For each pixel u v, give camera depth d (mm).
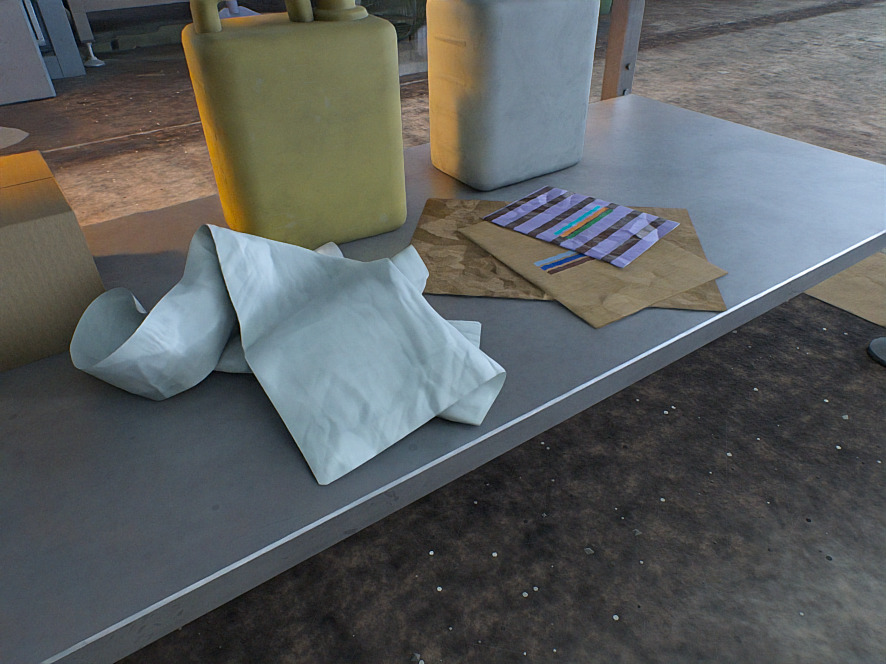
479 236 699
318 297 487
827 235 693
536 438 794
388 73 614
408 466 430
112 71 2454
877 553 651
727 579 630
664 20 3104
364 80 605
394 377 441
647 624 593
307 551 401
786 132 1719
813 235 693
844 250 665
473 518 696
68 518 400
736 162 874
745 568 639
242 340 483
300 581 637
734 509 699
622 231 702
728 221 725
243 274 491
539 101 772
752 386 867
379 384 439
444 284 620
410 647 580
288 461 436
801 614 599
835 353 923
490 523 690
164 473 429
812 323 986
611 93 1159
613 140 958
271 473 427
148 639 359
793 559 647
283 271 516
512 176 807
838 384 867
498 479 741
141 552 378
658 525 684
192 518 398
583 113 824
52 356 540
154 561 373
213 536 386
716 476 738
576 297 593
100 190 1480
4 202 511
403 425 434
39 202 510
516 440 477
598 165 875
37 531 392
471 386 439
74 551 380
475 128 757
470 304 593
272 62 557
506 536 676
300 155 612
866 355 918
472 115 751
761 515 692
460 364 442
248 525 393
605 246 674
